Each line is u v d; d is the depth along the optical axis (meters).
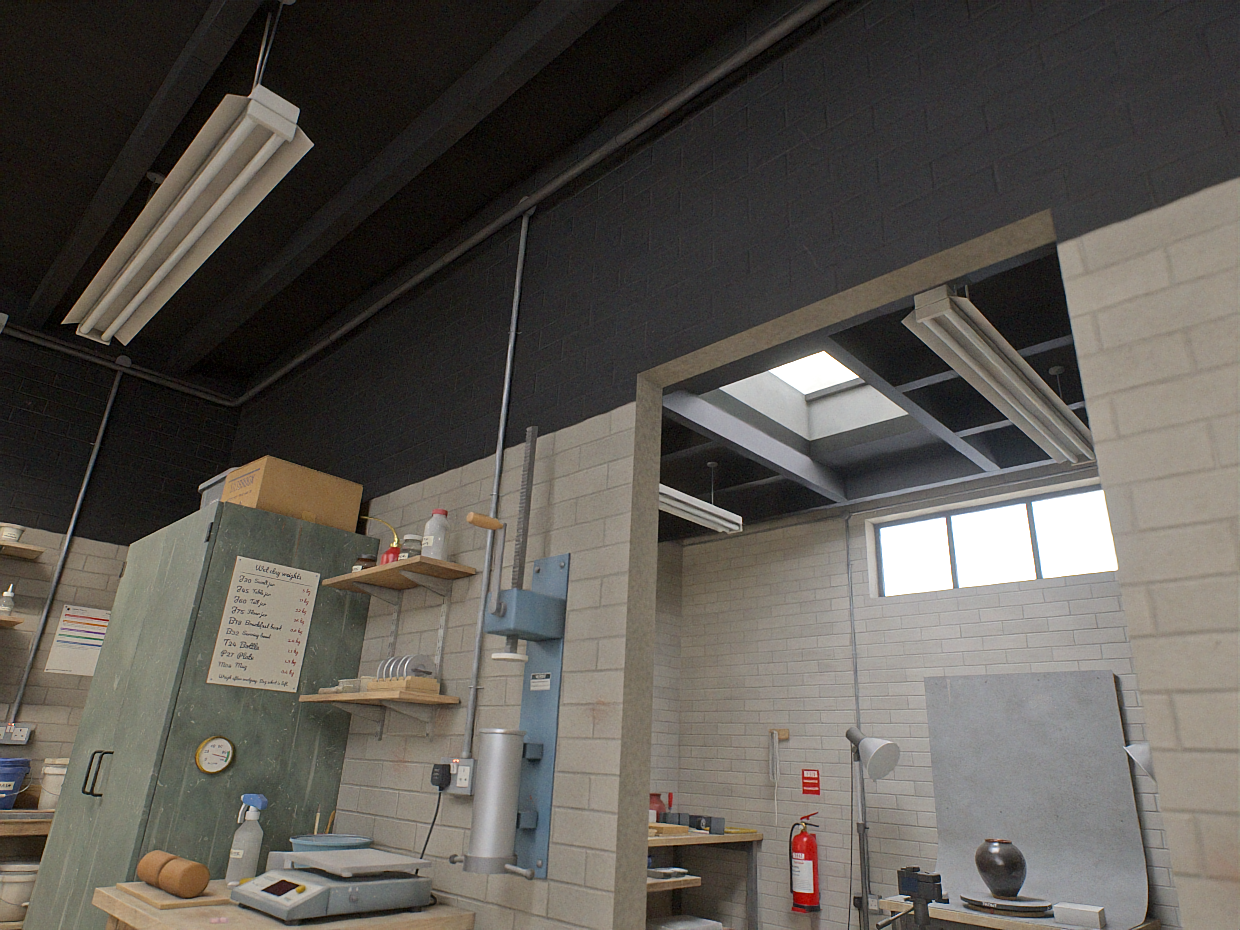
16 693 3.343
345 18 2.217
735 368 3.123
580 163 2.390
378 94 2.469
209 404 4.189
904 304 2.645
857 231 1.658
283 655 2.414
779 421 4.201
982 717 4.063
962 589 4.361
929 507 4.636
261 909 1.692
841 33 1.867
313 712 2.447
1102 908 3.146
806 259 1.736
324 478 2.709
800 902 4.313
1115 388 1.212
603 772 1.714
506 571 2.175
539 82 2.397
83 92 2.515
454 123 2.371
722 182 2.014
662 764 5.245
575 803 1.744
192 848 2.131
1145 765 3.207
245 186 2.048
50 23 2.276
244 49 2.332
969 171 1.509
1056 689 3.864
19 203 3.056
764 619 5.214
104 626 3.623
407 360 3.016
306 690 2.446
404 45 2.293
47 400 3.657
